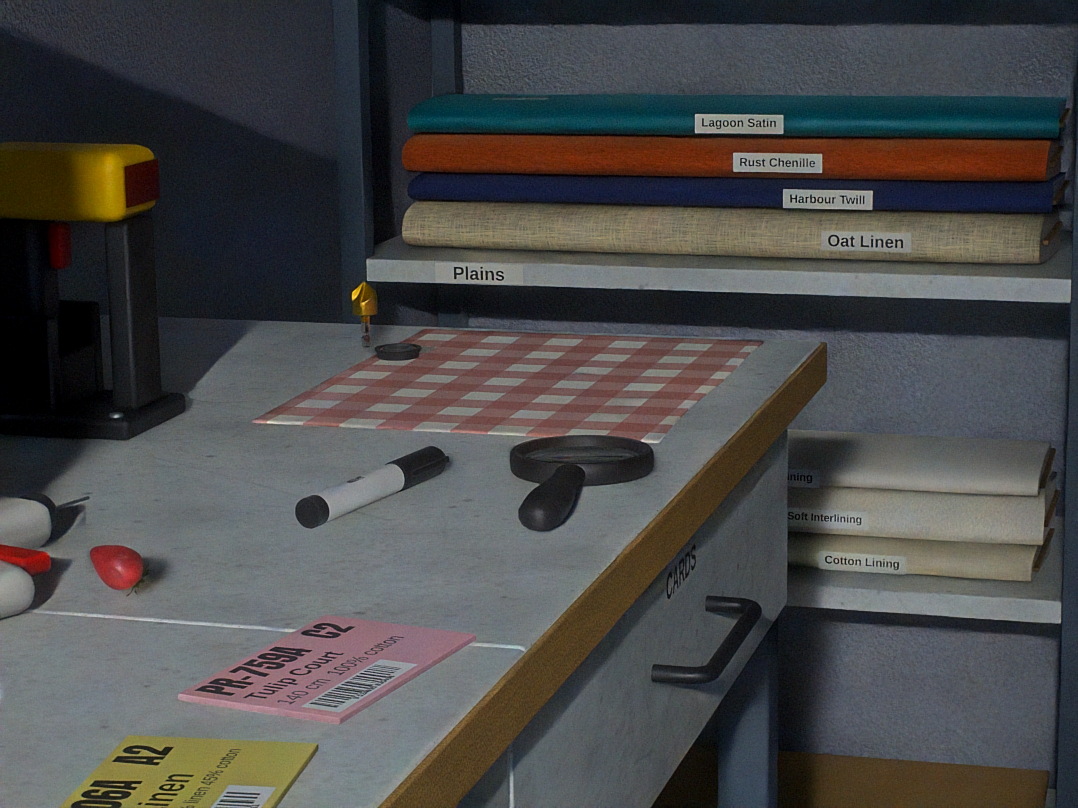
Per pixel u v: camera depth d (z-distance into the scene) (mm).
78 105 2102
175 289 2308
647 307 2979
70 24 2082
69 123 2088
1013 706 2950
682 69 2906
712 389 1654
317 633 1119
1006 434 2884
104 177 1511
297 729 1000
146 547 1282
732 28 2879
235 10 2415
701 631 1499
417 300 2980
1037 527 2569
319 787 935
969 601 2558
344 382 1695
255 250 2490
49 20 2045
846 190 2552
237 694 1035
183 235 2320
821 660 3008
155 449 1507
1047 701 2936
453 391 1662
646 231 2622
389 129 2858
